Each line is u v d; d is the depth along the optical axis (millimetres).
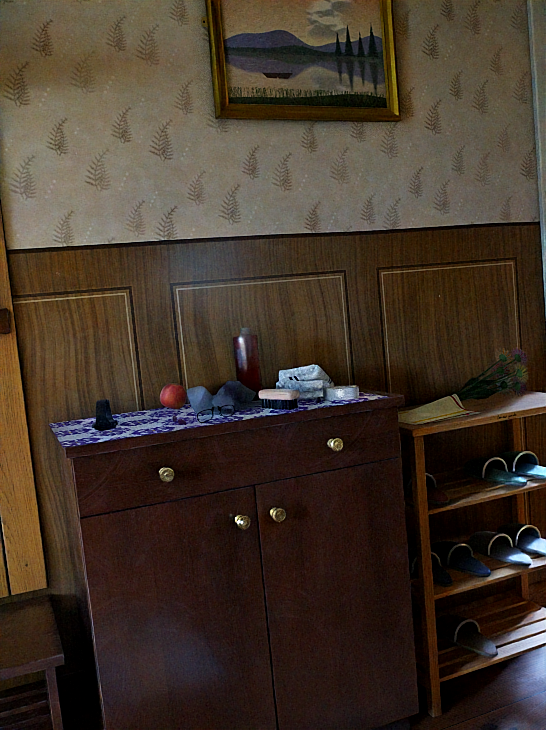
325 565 1640
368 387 2087
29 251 1712
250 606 1574
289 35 1921
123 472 1451
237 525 1522
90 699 1763
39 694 1693
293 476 1596
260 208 1929
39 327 1731
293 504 1600
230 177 1892
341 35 1979
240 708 1579
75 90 1731
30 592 1758
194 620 1527
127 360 1816
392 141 2071
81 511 1423
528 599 2304
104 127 1762
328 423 1622
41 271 1725
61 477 1734
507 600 2281
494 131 2205
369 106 2025
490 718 1830
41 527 1759
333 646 1660
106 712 1465
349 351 2056
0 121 1671
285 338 1978
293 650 1621
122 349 1810
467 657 1966
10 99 1676
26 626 1591
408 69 2078
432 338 2161
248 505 1559
